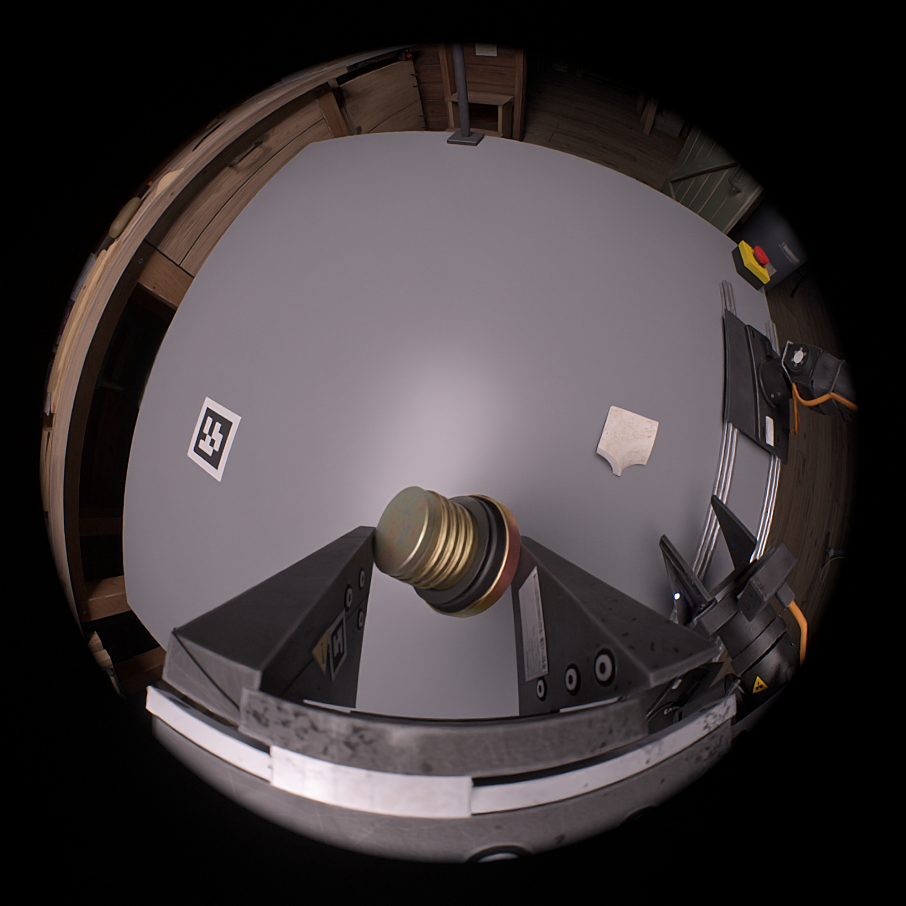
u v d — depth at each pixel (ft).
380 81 1.727
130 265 0.958
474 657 1.012
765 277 0.875
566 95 4.237
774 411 0.868
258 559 1.110
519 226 1.161
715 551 0.961
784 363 0.668
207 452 1.176
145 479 1.215
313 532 1.101
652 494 1.017
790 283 3.124
